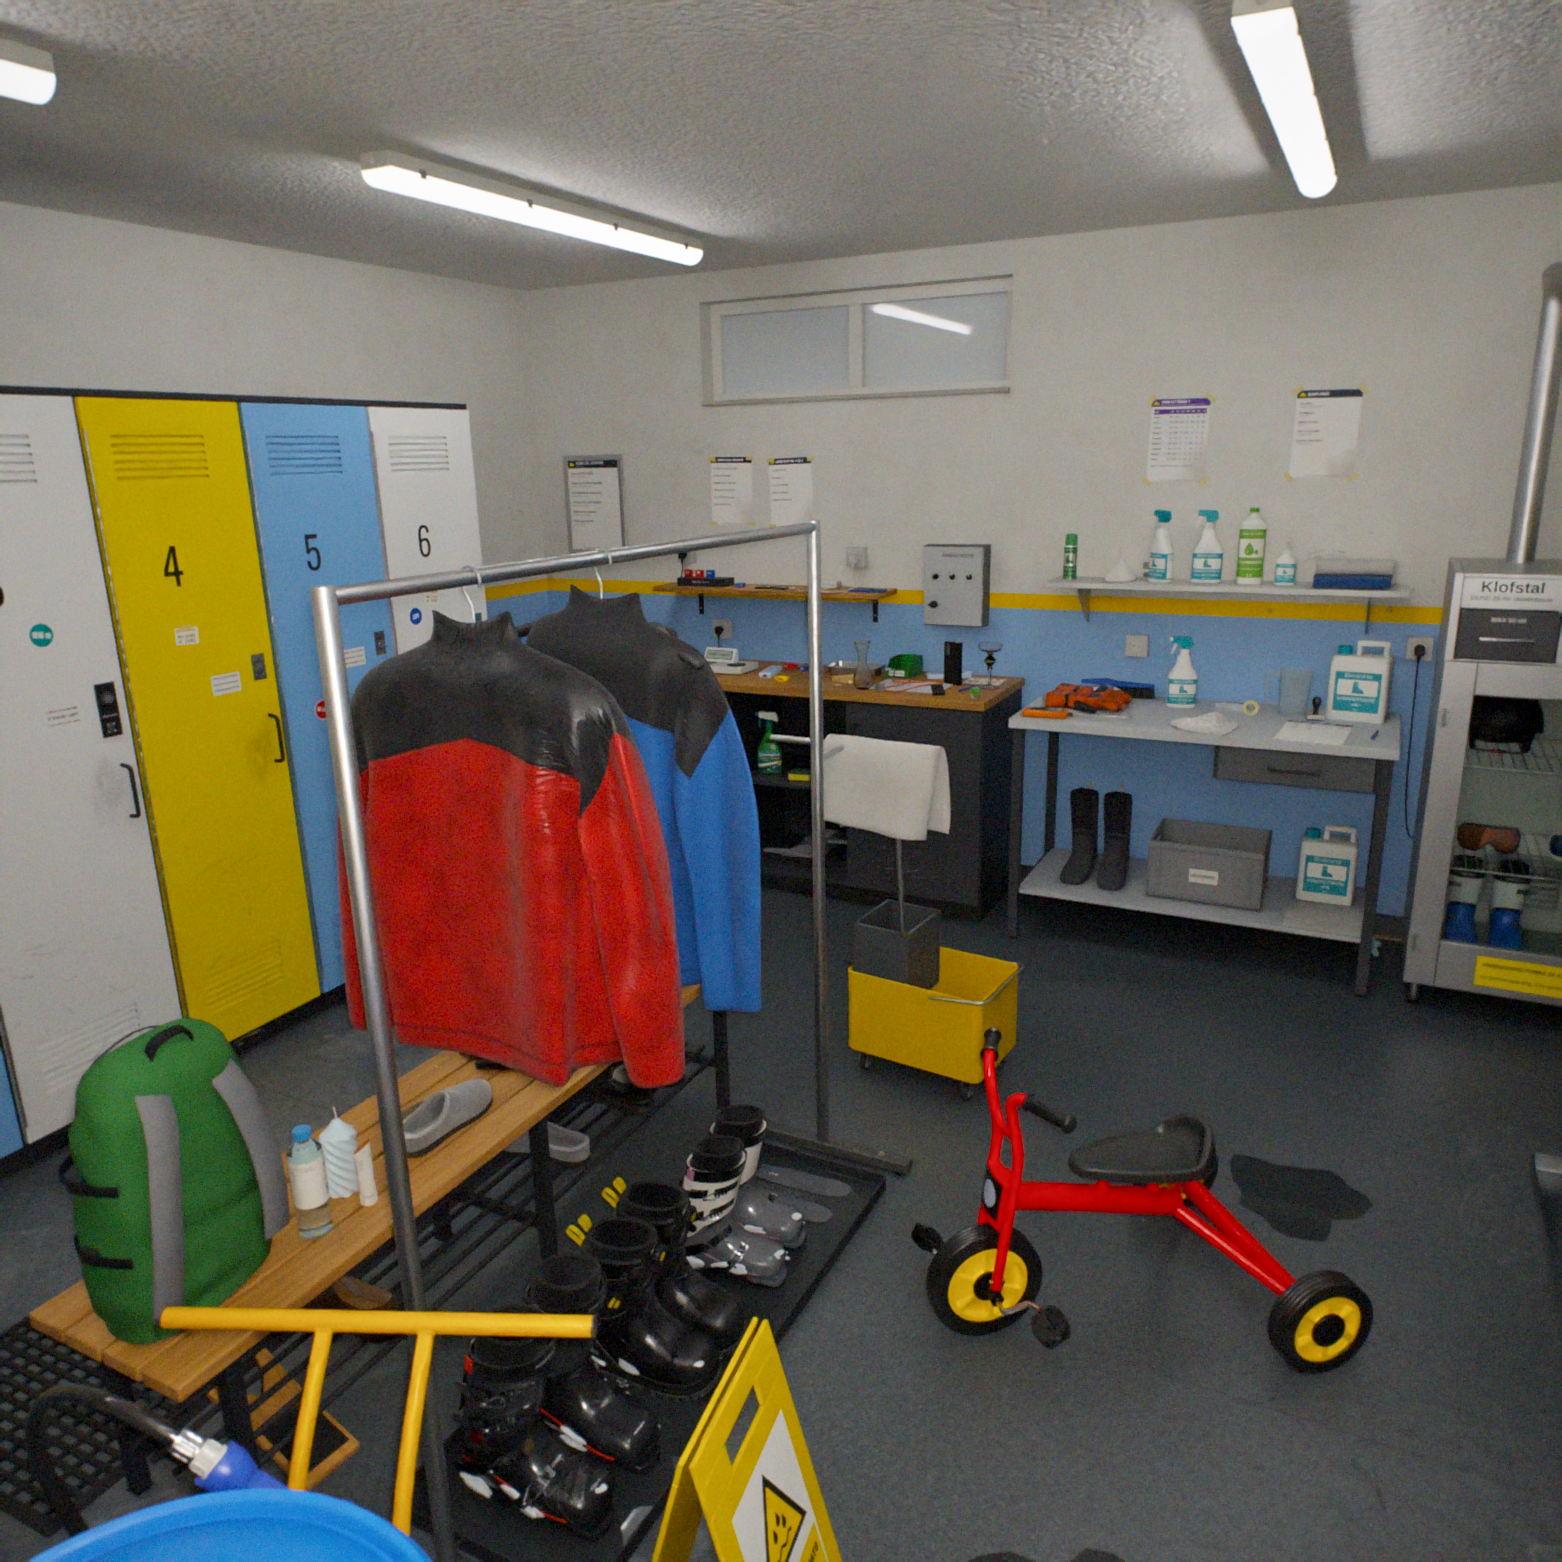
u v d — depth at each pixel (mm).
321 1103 3463
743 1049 3722
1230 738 3934
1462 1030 3738
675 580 5478
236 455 3476
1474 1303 2555
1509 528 3933
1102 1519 2060
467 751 1751
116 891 3279
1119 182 3511
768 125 2821
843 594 4855
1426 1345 2439
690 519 5360
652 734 1991
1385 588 3955
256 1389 2394
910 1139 3213
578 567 1935
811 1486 1778
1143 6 2115
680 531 5400
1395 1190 2947
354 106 2598
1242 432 4229
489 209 3322
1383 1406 2288
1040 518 4636
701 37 2220
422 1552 1033
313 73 2373
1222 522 4335
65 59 2260
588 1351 2184
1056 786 4844
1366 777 3786
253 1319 1321
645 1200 2530
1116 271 4286
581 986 1790
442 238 4143
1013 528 4694
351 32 2154
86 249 3653
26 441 2942
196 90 2463
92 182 3226
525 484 5603
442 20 2105
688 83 2491
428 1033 1914
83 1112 1797
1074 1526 2048
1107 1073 3530
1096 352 4387
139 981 3370
